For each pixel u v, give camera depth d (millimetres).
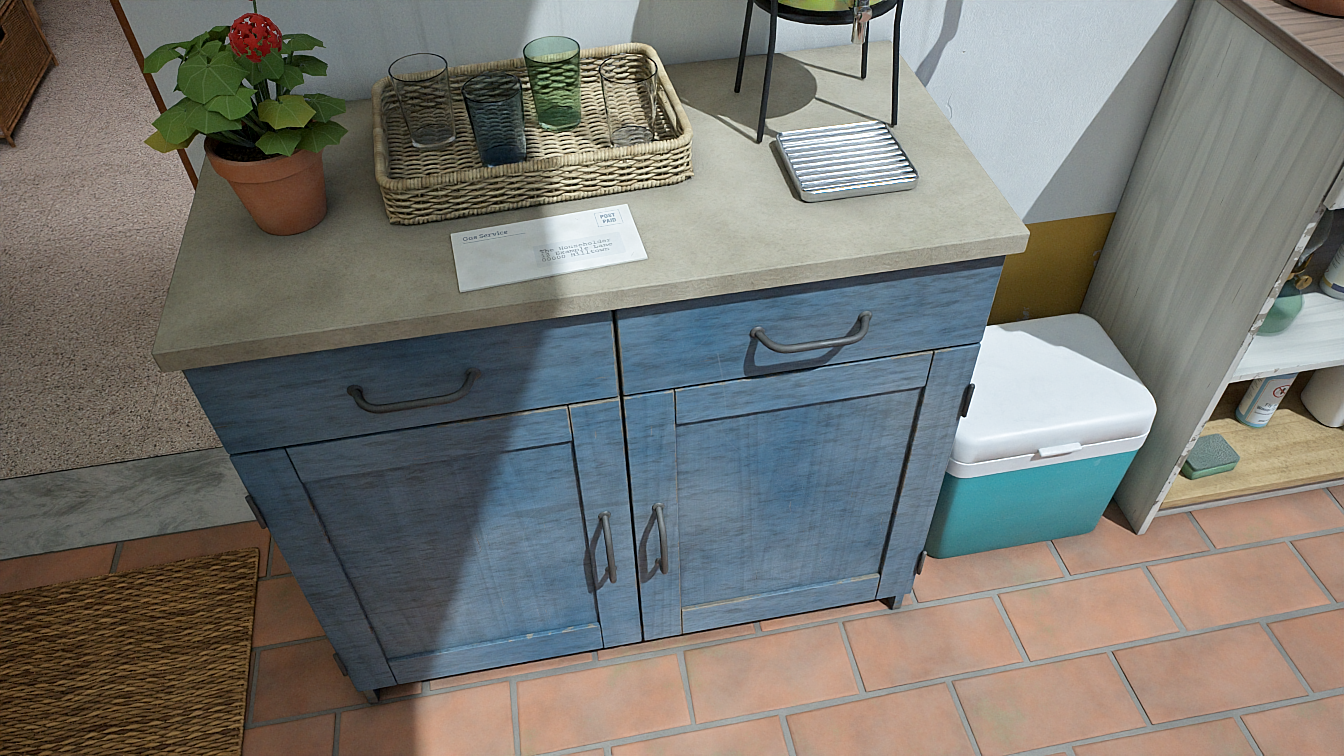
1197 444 1748
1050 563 1732
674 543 1376
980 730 1522
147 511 1857
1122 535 1769
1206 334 1497
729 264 1029
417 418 1106
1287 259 1311
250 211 1061
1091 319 1691
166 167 2682
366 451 1129
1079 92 1495
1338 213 1753
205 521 1837
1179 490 1718
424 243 1066
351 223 1095
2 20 2809
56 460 1951
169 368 971
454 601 1389
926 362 1200
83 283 2339
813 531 1432
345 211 1111
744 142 1192
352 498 1193
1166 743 1502
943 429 1302
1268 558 1728
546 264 1031
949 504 1621
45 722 1560
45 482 1912
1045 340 1655
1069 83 1480
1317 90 1220
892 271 1080
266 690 1597
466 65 1225
